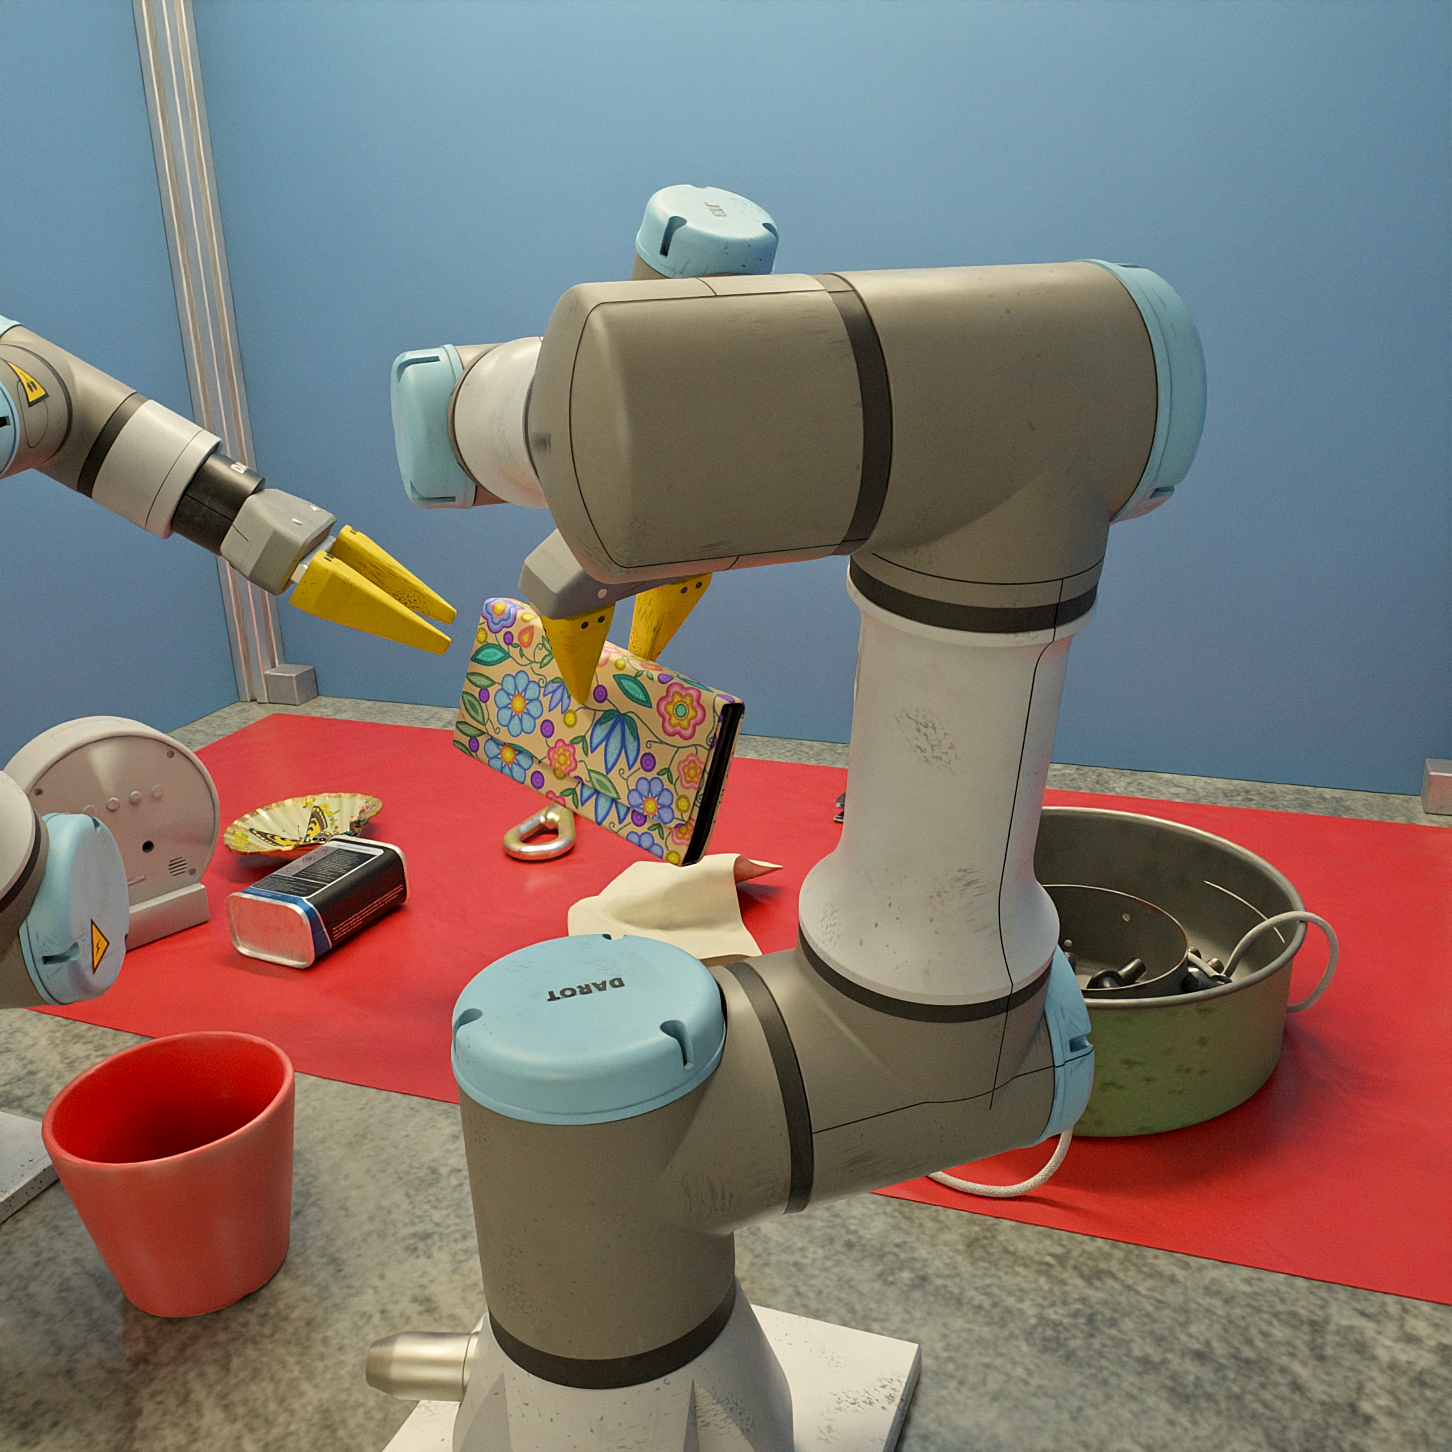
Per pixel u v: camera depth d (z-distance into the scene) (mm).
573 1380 443
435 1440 521
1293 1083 743
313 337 1357
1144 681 1169
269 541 683
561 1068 405
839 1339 564
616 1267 427
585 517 326
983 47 1054
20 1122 730
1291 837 1049
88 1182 565
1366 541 1069
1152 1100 693
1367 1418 528
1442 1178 662
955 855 418
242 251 1355
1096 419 350
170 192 1317
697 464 315
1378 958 868
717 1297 458
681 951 467
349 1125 742
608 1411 443
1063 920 863
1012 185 1079
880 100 1094
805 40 1100
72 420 681
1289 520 1085
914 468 337
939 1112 456
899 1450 525
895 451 332
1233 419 1076
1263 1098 732
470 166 1239
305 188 1307
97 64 1236
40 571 1229
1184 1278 607
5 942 589
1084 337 348
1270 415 1065
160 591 1371
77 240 1235
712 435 314
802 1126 439
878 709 409
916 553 370
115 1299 618
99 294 1265
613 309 315
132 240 1296
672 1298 439
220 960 926
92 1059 813
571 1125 409
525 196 1229
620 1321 434
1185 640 1145
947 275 351
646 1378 445
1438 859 1001
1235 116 1007
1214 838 847
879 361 329
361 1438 540
